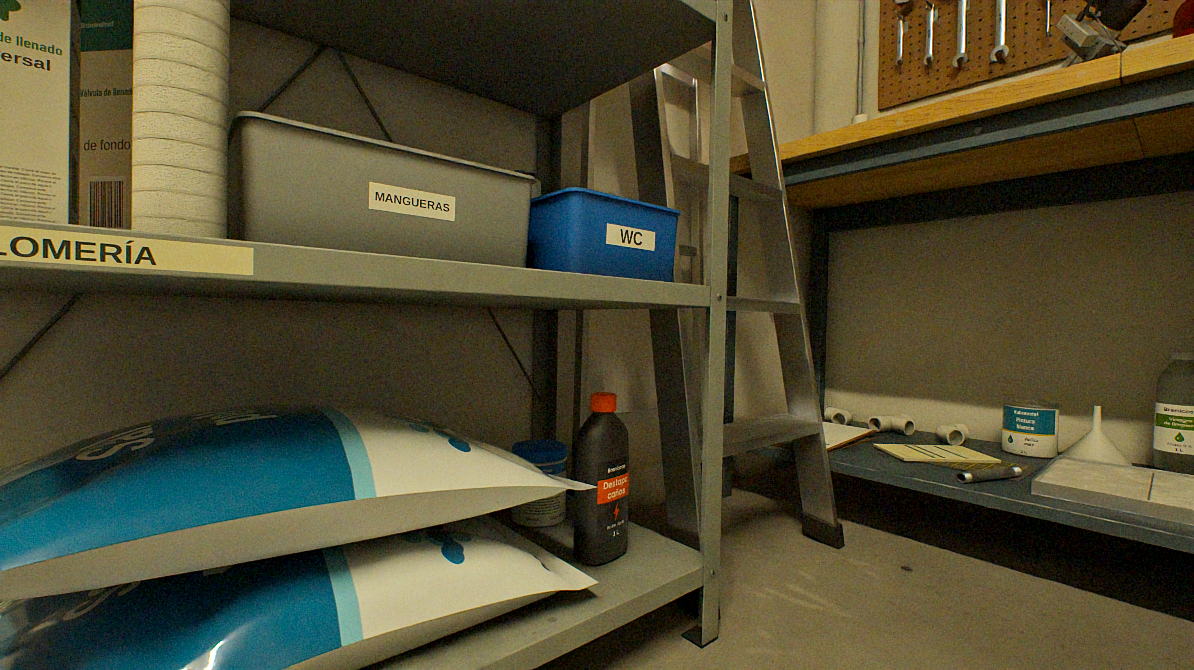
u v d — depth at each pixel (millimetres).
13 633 438
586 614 611
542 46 799
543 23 737
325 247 487
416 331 921
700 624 788
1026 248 1366
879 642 762
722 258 747
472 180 578
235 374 750
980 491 958
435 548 563
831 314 1767
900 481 1058
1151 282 1190
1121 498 859
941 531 1187
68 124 421
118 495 376
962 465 1132
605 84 923
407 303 827
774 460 1703
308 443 491
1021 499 916
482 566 569
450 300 669
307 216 476
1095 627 805
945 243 1509
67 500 363
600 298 602
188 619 442
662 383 894
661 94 933
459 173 568
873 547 1095
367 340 867
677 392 867
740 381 1566
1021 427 1234
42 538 337
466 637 562
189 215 402
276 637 436
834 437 1339
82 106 531
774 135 1184
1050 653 739
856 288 1703
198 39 402
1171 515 816
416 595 512
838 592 906
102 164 530
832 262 1764
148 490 387
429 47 807
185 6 395
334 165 487
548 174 1087
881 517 1270
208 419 518
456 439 595
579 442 740
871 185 1430
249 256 380
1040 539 1148
